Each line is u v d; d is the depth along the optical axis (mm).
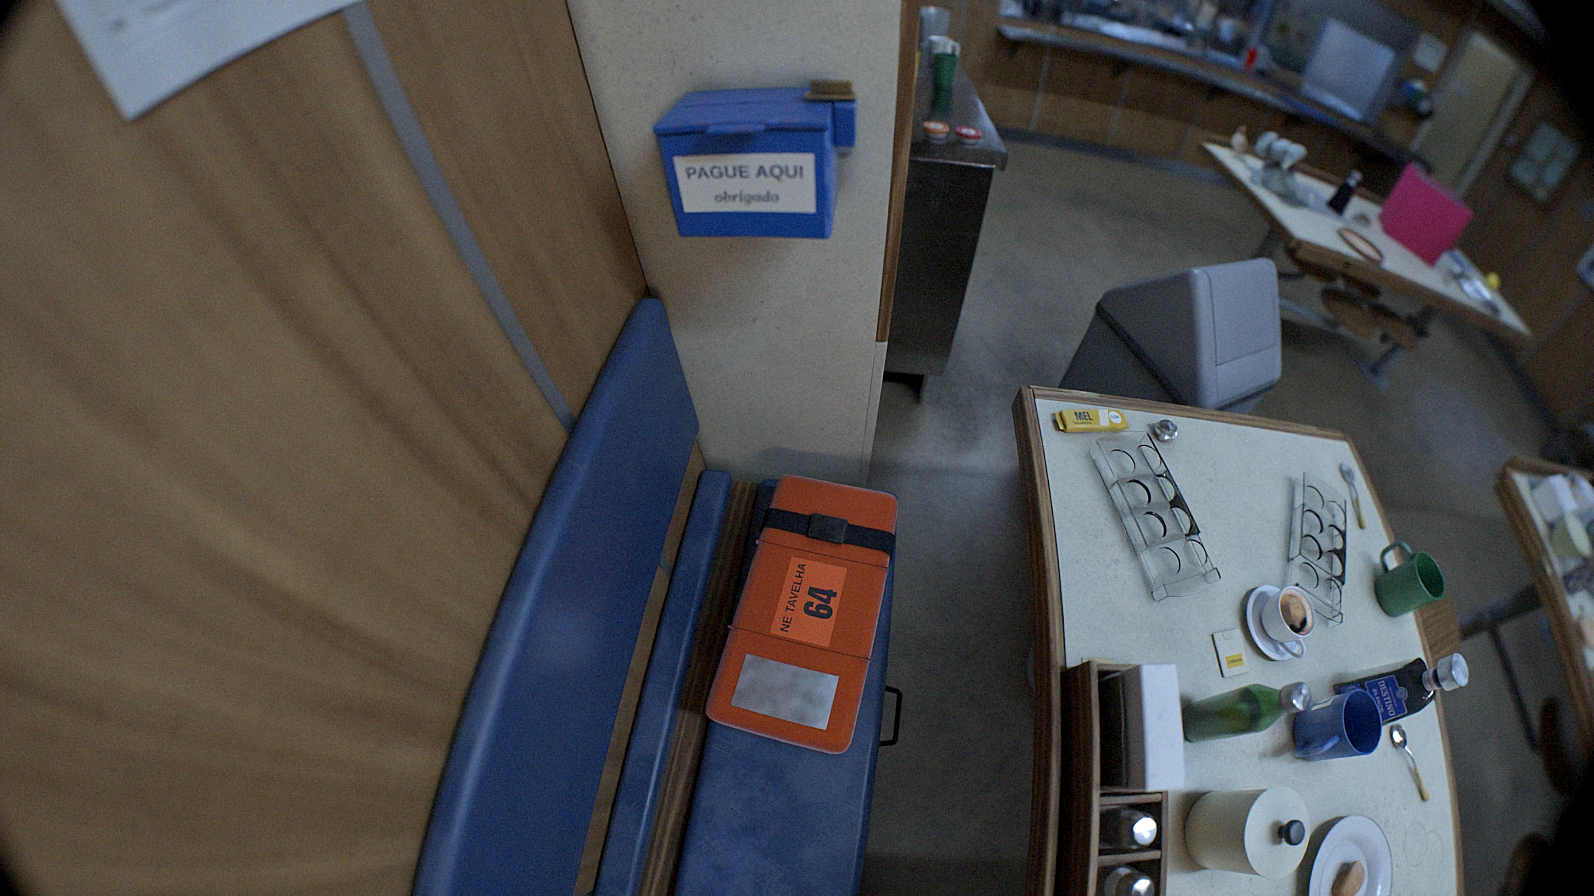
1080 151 2913
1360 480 557
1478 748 603
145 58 86
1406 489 1223
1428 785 272
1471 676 746
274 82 157
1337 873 262
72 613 92
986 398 1665
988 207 2428
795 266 629
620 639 608
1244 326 775
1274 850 253
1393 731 330
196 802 132
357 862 230
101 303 103
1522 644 699
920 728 1094
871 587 751
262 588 198
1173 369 854
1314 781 341
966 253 1161
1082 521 591
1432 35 1093
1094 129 2751
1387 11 1197
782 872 607
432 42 251
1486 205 1498
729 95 428
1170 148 2660
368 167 237
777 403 873
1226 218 2424
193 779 135
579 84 440
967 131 936
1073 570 554
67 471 94
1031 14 2364
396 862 265
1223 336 768
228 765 158
